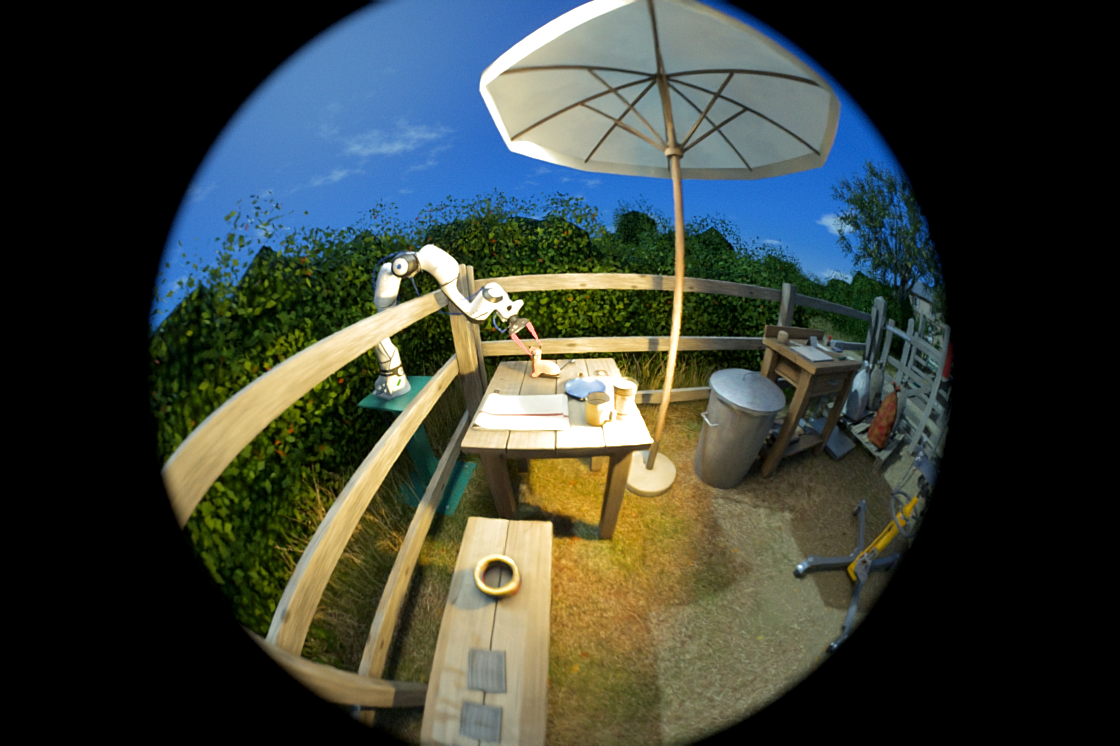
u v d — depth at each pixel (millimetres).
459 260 2250
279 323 753
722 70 287
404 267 847
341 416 1169
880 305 1023
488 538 709
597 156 1298
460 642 355
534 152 1097
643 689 308
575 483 1443
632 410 894
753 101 370
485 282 1391
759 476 1219
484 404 944
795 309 1788
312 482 924
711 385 1210
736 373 1208
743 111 467
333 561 331
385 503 1143
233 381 496
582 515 1233
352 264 1230
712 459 1220
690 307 2145
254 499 437
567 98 712
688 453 1568
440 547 1006
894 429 678
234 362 442
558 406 933
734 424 1061
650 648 498
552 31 211
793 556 620
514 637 392
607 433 787
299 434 892
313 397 995
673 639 509
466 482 1448
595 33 246
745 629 406
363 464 591
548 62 433
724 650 357
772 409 918
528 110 746
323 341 456
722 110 571
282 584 347
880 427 726
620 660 473
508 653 342
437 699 154
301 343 908
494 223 2244
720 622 499
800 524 770
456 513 1231
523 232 2450
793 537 724
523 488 1427
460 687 214
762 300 1915
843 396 937
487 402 954
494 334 2158
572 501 1329
